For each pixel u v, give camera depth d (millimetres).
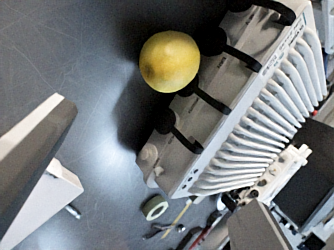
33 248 311
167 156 291
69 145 246
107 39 202
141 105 280
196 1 239
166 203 467
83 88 216
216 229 1132
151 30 226
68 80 202
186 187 301
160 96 292
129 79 245
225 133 277
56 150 70
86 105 230
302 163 778
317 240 2219
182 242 826
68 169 266
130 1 195
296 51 256
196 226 836
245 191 675
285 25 222
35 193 222
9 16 149
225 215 1137
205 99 238
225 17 258
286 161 610
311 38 254
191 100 271
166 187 289
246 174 432
